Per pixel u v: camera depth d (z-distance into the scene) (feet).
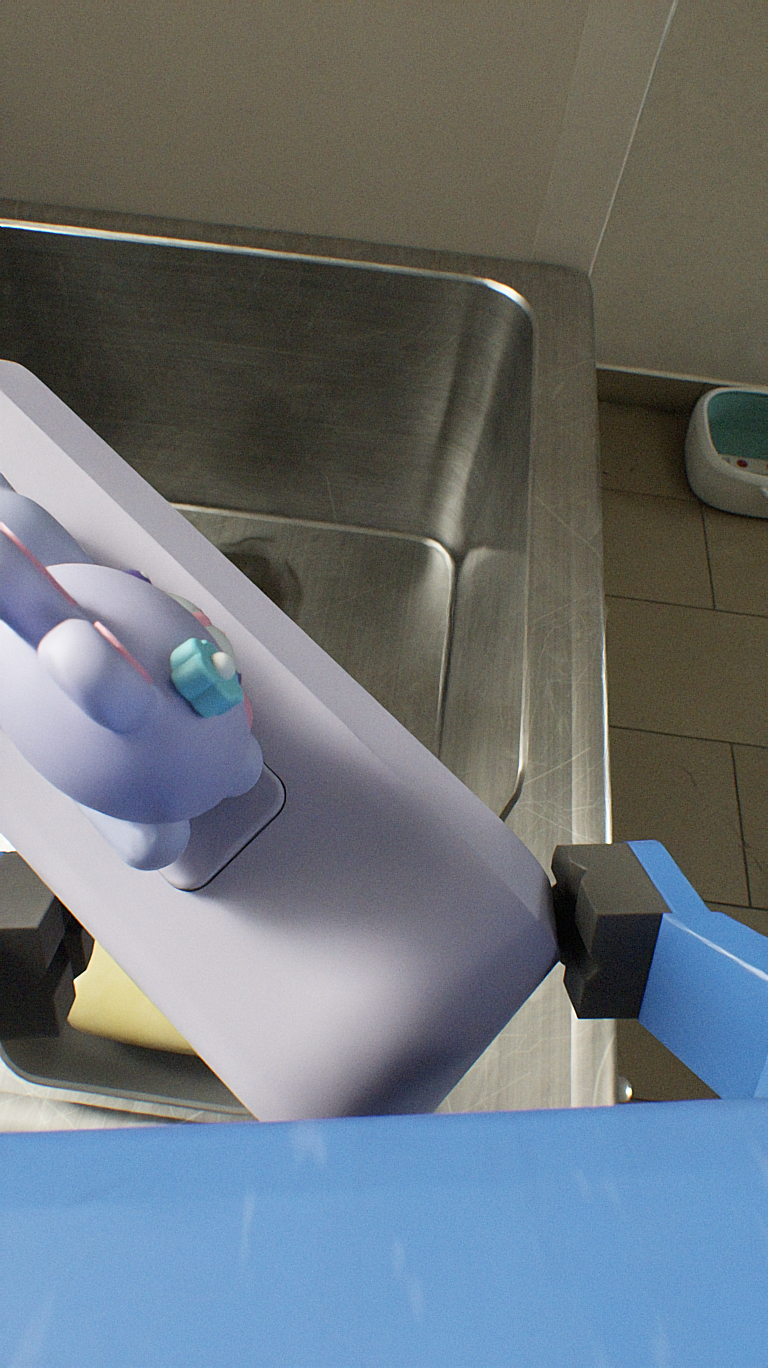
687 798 4.201
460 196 1.591
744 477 4.953
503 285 1.634
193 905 0.273
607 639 4.720
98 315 1.838
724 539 5.204
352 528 2.364
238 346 1.865
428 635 2.180
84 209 1.693
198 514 2.367
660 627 4.790
